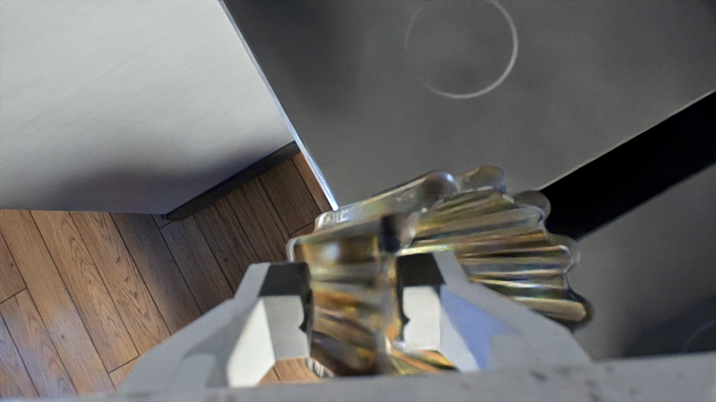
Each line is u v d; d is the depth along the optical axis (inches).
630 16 9.36
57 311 43.05
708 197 9.01
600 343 8.99
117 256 42.95
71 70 15.01
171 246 42.60
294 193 42.02
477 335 2.81
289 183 42.12
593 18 9.42
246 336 2.97
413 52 9.66
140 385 2.23
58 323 42.96
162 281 42.45
